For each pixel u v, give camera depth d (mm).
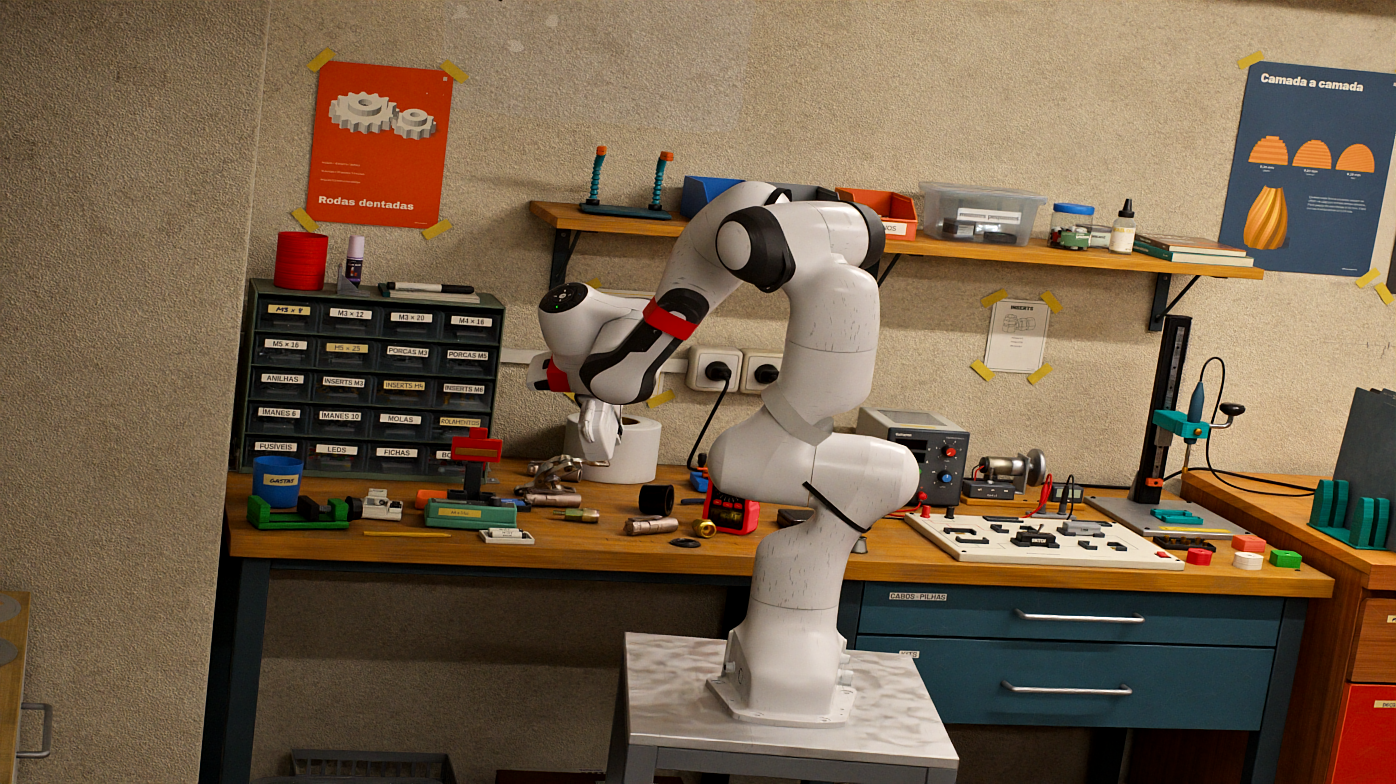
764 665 3012
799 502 3043
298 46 3940
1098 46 4248
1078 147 4284
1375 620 3808
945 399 4339
